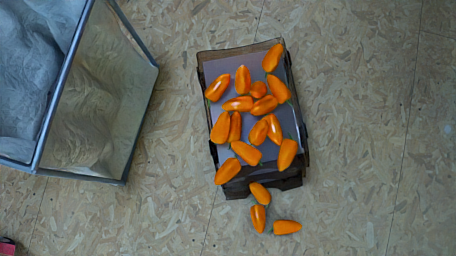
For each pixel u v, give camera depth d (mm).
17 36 965
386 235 1125
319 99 1220
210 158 1196
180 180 1185
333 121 1204
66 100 775
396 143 1181
